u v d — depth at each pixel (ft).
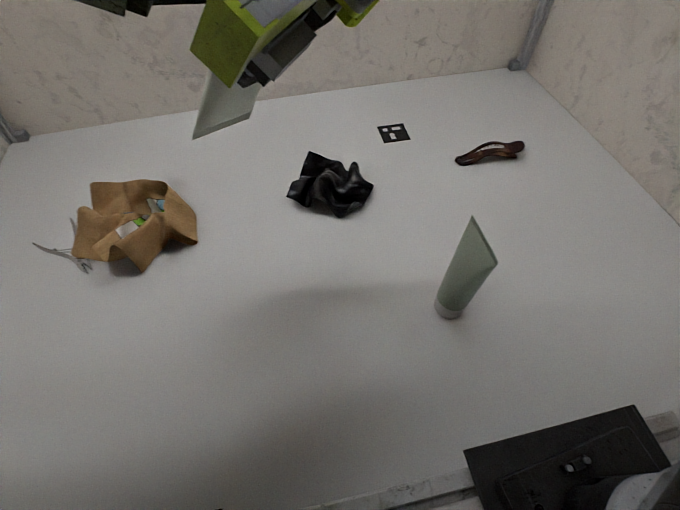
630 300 1.509
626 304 1.498
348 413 1.285
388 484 1.155
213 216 1.850
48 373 1.393
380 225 1.785
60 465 1.205
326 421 1.271
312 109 2.377
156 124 2.334
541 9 2.269
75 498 1.148
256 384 1.353
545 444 1.074
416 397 1.310
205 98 0.845
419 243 1.714
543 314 1.484
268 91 2.420
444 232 1.749
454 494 1.043
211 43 0.443
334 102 2.418
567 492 0.961
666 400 1.272
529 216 1.793
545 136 2.157
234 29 0.412
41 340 1.475
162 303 1.564
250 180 1.998
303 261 1.672
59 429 1.273
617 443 1.025
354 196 1.827
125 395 1.339
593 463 0.998
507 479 0.984
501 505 0.989
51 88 2.105
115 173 2.067
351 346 1.429
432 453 1.203
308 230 1.779
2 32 1.823
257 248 1.723
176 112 2.403
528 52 2.514
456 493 1.045
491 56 2.537
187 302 1.563
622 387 1.304
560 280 1.576
